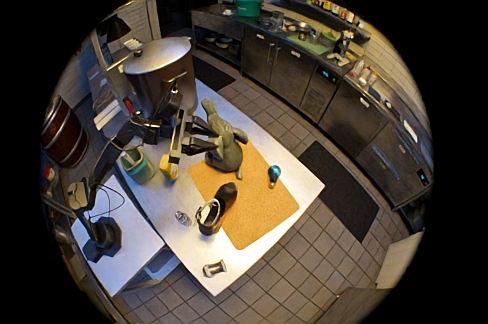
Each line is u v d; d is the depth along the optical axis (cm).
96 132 200.5
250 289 134.6
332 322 87.3
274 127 208.6
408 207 146.6
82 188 41.7
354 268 139.1
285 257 147.9
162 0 289.3
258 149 89.0
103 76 120.3
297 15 166.8
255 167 84.2
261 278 139.3
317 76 154.6
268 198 78.1
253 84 241.4
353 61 143.7
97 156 184.3
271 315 122.3
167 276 135.6
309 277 138.7
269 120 212.9
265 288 135.1
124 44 141.6
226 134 67.7
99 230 63.5
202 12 192.1
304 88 177.7
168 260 128.2
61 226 120.9
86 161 180.6
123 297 118.0
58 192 139.8
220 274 64.0
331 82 146.3
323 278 137.3
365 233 155.2
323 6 115.6
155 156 85.4
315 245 152.4
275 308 125.7
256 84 241.7
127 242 70.3
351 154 179.9
